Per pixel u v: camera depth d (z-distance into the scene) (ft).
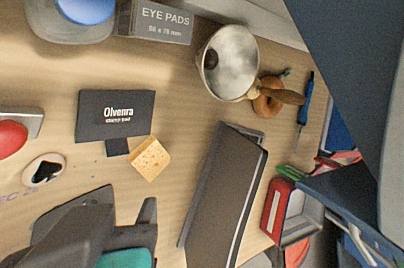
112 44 1.103
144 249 0.520
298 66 2.101
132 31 0.882
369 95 0.554
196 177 1.520
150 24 0.902
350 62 0.597
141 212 0.683
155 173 1.248
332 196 0.559
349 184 0.649
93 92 1.024
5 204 0.957
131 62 1.168
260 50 1.760
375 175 0.528
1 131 0.695
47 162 0.973
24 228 1.004
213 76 1.371
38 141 0.970
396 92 0.470
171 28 0.958
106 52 1.091
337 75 0.618
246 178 1.106
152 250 0.539
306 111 2.152
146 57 1.213
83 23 0.514
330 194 0.567
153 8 0.902
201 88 1.458
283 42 1.805
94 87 1.078
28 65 0.919
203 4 1.147
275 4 1.312
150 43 1.217
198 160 1.513
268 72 1.850
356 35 0.595
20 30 0.893
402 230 0.459
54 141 1.004
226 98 1.247
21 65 0.907
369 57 0.565
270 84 1.703
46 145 0.988
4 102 0.896
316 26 0.684
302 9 0.728
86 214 0.531
